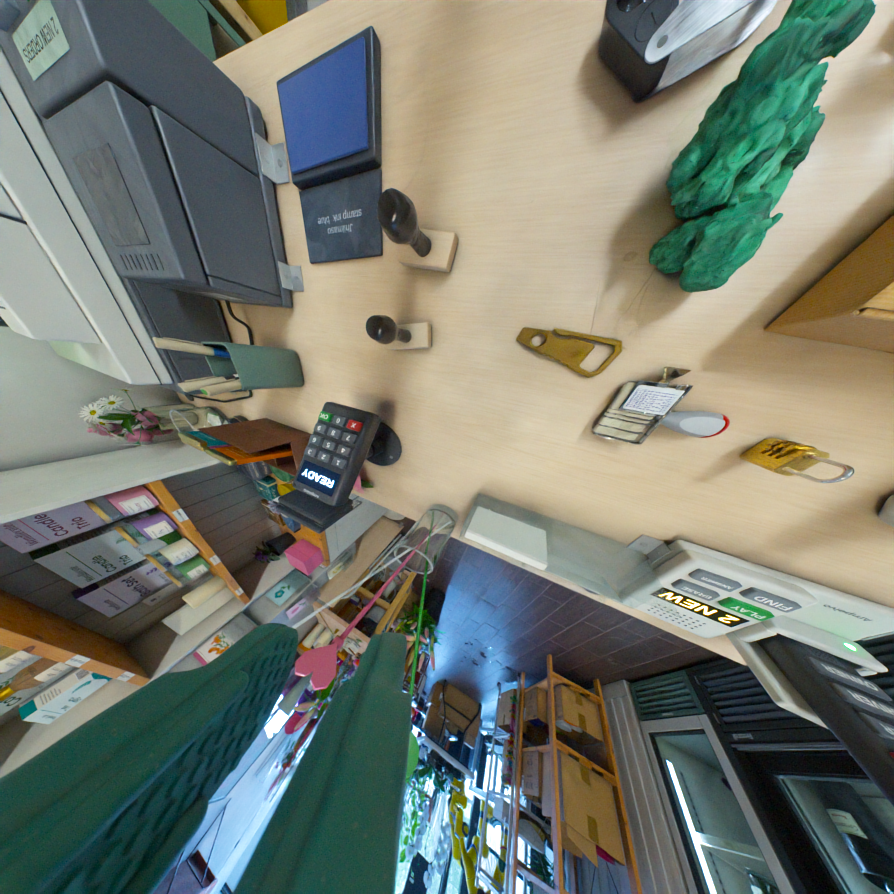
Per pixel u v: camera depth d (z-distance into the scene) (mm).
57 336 258
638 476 216
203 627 805
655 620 285
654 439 197
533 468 259
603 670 1719
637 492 223
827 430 153
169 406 552
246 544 995
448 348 237
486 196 171
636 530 242
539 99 140
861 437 148
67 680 565
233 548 946
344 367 311
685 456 193
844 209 116
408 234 158
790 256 129
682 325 159
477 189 171
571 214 157
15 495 389
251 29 511
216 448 340
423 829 2415
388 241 214
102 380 504
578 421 216
